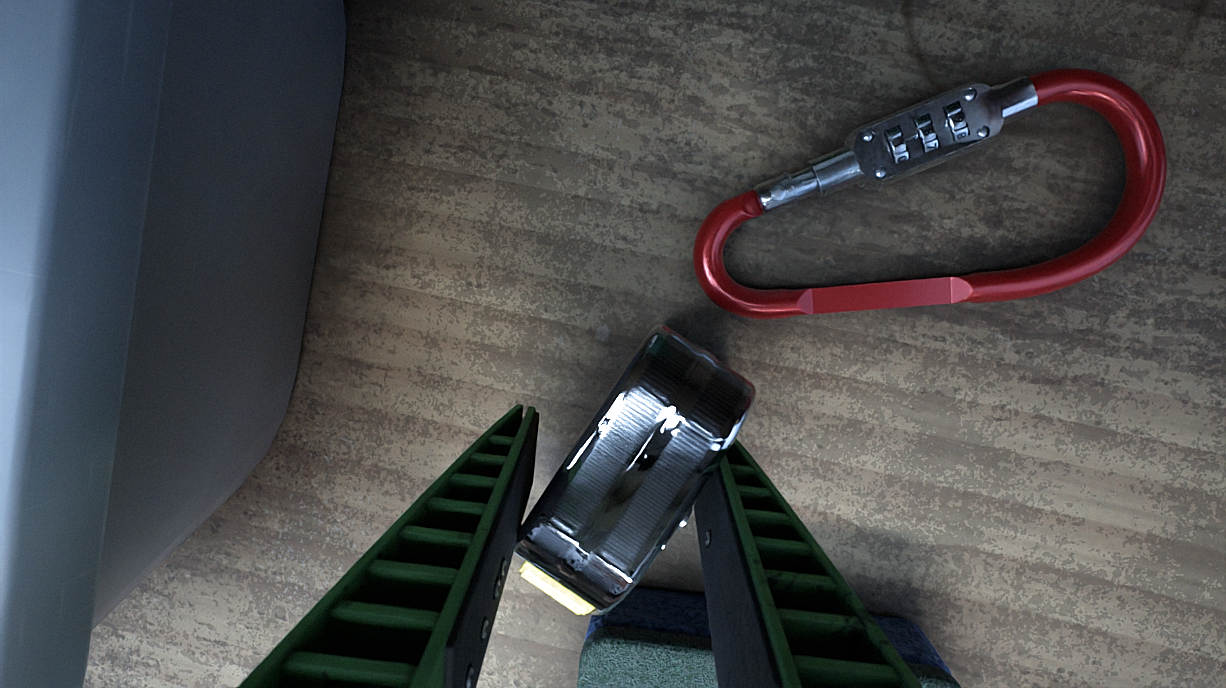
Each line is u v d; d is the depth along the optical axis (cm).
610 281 18.6
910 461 18.1
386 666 7.0
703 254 17.1
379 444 19.8
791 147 17.7
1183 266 17.0
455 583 8.4
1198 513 17.5
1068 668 18.2
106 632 21.4
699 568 19.1
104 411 8.5
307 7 15.6
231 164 13.6
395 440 19.7
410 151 18.8
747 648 8.9
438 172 18.8
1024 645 18.3
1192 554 17.6
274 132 15.1
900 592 18.5
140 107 8.0
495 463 12.0
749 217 17.0
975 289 16.5
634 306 18.6
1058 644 18.2
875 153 16.3
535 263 18.7
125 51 7.6
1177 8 16.4
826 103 17.5
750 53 17.6
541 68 18.2
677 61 17.8
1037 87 15.9
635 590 18.8
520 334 19.0
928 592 18.4
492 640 20.0
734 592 10.1
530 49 18.2
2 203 7.2
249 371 16.3
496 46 18.3
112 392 8.5
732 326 18.3
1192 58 16.5
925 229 17.5
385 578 8.6
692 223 18.2
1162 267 17.0
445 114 18.6
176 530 15.2
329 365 19.7
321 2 16.4
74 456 8.2
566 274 18.7
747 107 17.7
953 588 18.3
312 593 20.4
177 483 14.1
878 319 17.9
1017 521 18.0
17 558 7.7
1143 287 17.1
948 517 18.2
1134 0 16.5
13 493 7.6
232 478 17.5
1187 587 17.7
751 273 18.1
